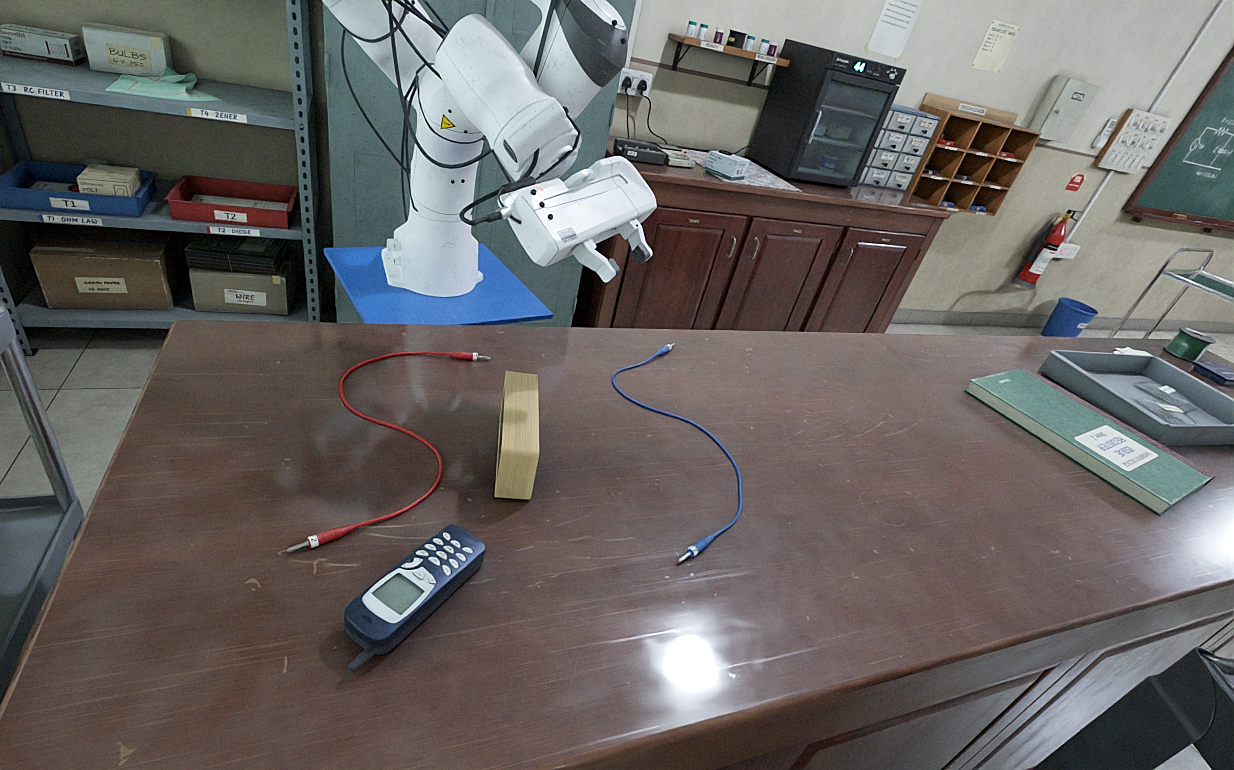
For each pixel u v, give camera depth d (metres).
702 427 0.830
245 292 2.156
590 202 0.648
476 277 1.194
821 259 2.677
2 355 0.819
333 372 0.758
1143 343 1.585
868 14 2.664
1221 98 3.678
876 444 0.889
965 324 4.169
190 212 1.916
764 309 2.738
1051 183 3.657
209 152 2.160
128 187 1.830
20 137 1.957
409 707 0.446
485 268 1.268
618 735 0.461
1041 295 4.279
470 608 0.525
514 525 0.613
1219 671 0.460
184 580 0.491
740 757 0.574
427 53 0.957
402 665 0.471
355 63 1.740
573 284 2.405
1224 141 3.922
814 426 0.894
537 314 1.147
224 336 0.772
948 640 0.608
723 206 2.369
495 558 0.574
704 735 0.487
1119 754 0.508
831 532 0.706
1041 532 0.794
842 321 2.953
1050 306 4.392
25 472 1.613
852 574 0.657
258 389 0.702
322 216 2.409
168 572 0.493
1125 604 0.711
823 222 2.578
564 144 0.643
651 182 2.209
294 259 2.361
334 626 0.485
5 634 0.815
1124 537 0.825
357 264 1.161
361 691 0.448
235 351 0.751
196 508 0.550
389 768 0.411
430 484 0.635
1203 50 3.436
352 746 0.417
